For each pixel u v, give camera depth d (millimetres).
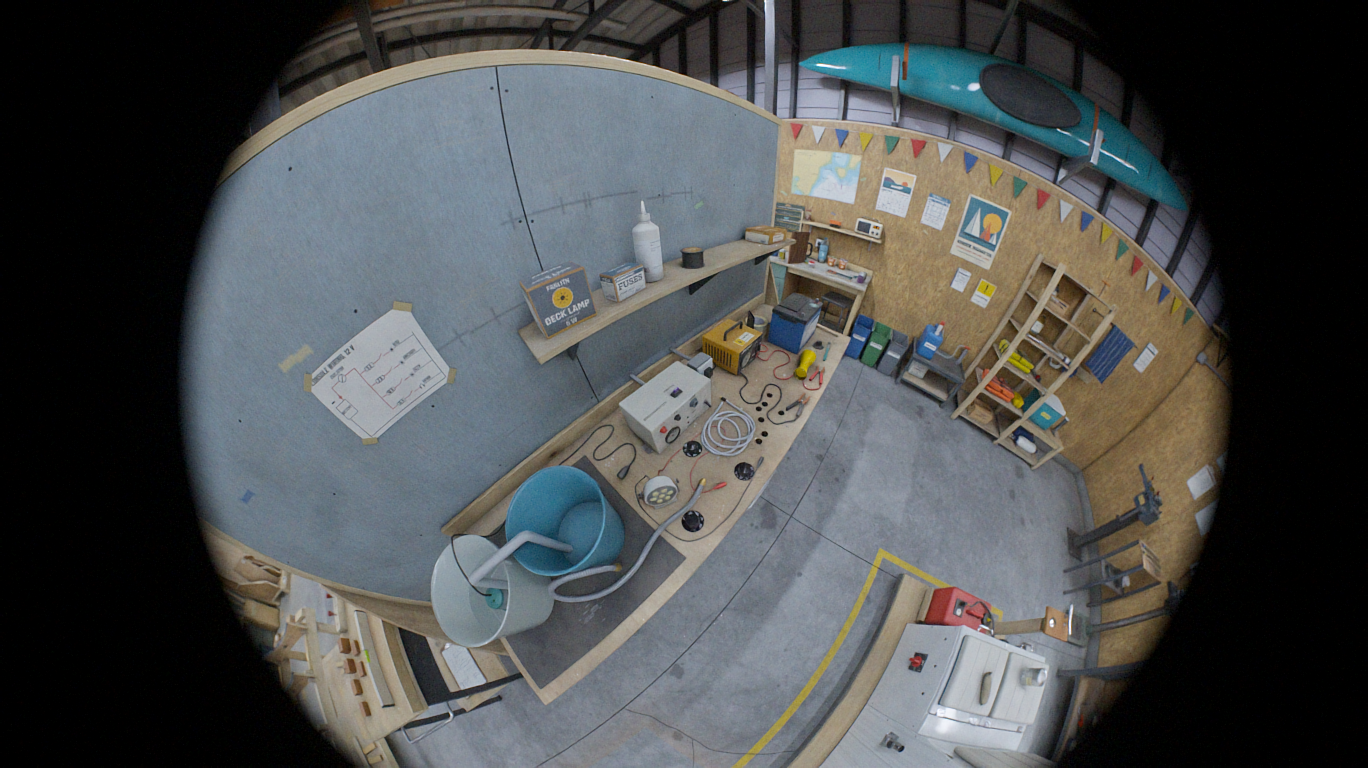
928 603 667
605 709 513
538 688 231
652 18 981
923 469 1476
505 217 351
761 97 1583
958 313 1637
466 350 407
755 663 746
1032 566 605
